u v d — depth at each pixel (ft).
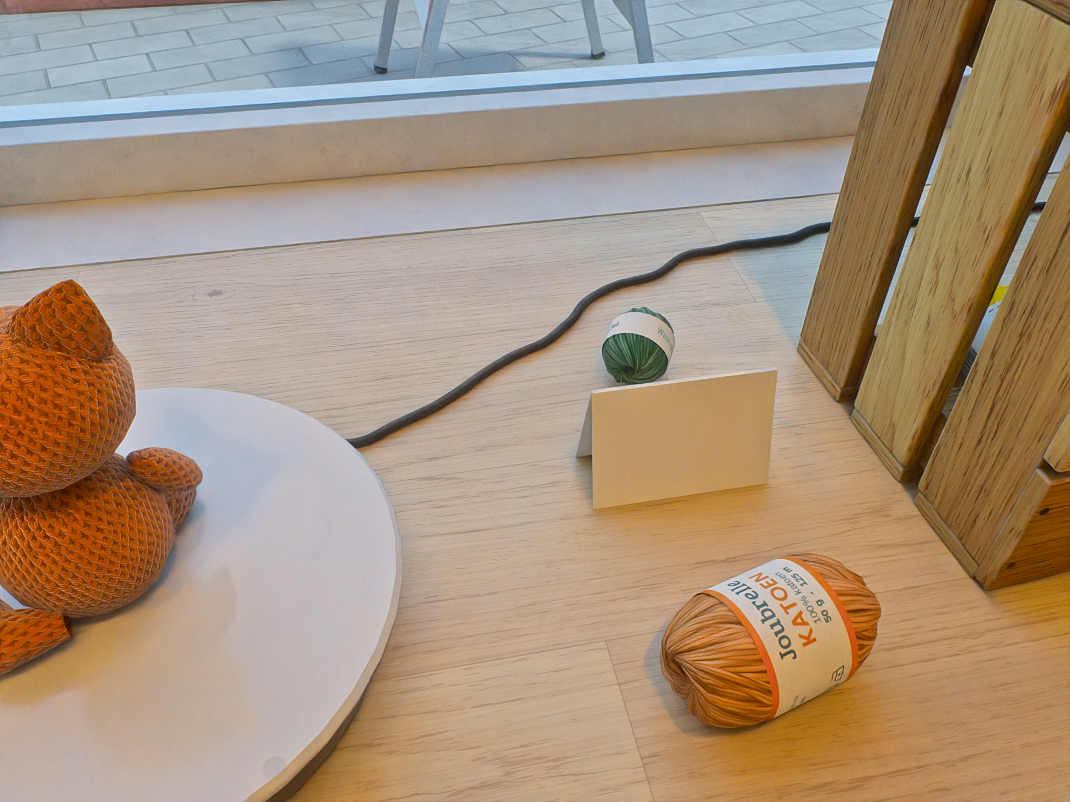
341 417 1.770
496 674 1.370
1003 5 1.240
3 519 1.098
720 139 2.604
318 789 1.238
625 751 1.286
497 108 2.407
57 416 0.984
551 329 1.986
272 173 2.392
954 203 1.399
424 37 4.848
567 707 1.334
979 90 1.309
